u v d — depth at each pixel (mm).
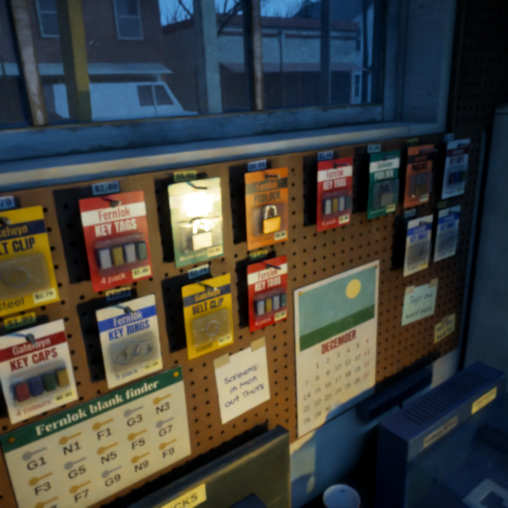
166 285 735
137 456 779
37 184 608
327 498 1046
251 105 926
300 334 940
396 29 1086
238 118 897
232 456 859
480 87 1099
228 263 795
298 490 1103
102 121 766
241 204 780
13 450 653
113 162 658
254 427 933
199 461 868
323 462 1135
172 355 774
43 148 711
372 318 1068
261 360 897
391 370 1174
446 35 1011
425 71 1063
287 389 962
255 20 871
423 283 1162
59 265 630
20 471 667
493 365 1315
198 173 719
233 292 817
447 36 1014
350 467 1210
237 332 845
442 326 1268
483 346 1326
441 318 1255
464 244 1231
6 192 573
